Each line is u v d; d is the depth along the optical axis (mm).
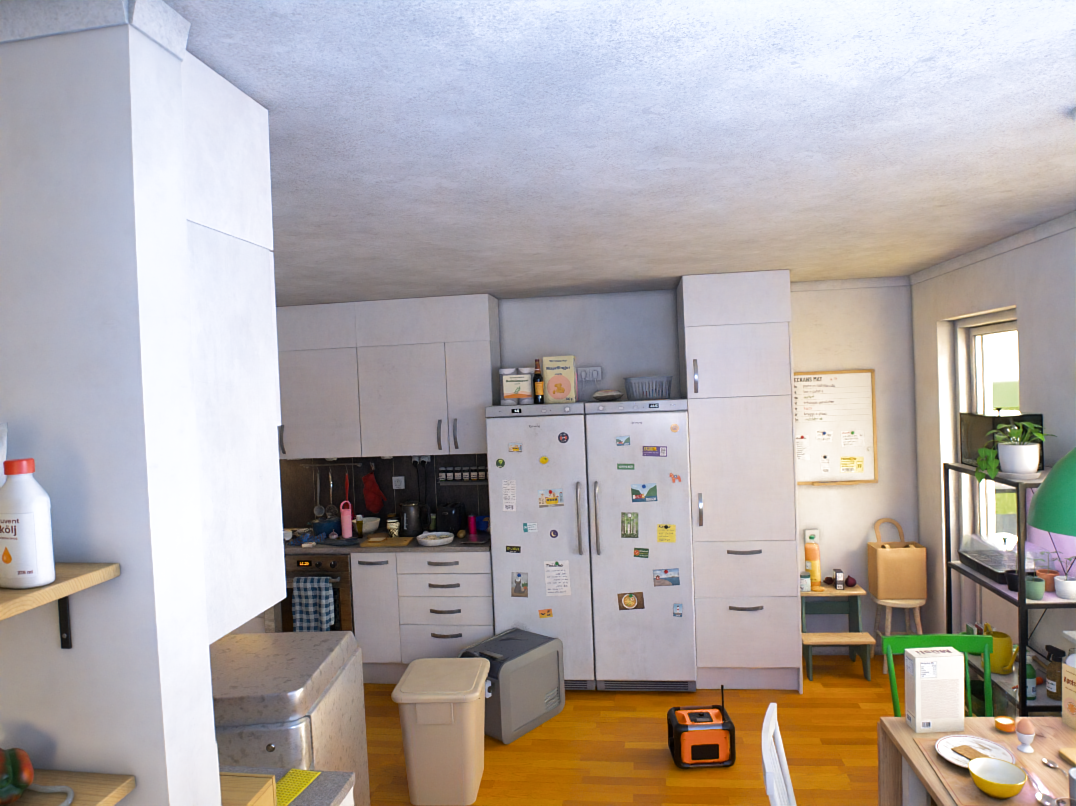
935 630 4245
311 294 4167
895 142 1823
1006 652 2869
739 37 1227
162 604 1013
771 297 3981
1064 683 2102
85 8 979
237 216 1325
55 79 1000
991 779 1811
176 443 1062
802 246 3272
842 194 2342
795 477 3984
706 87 1437
